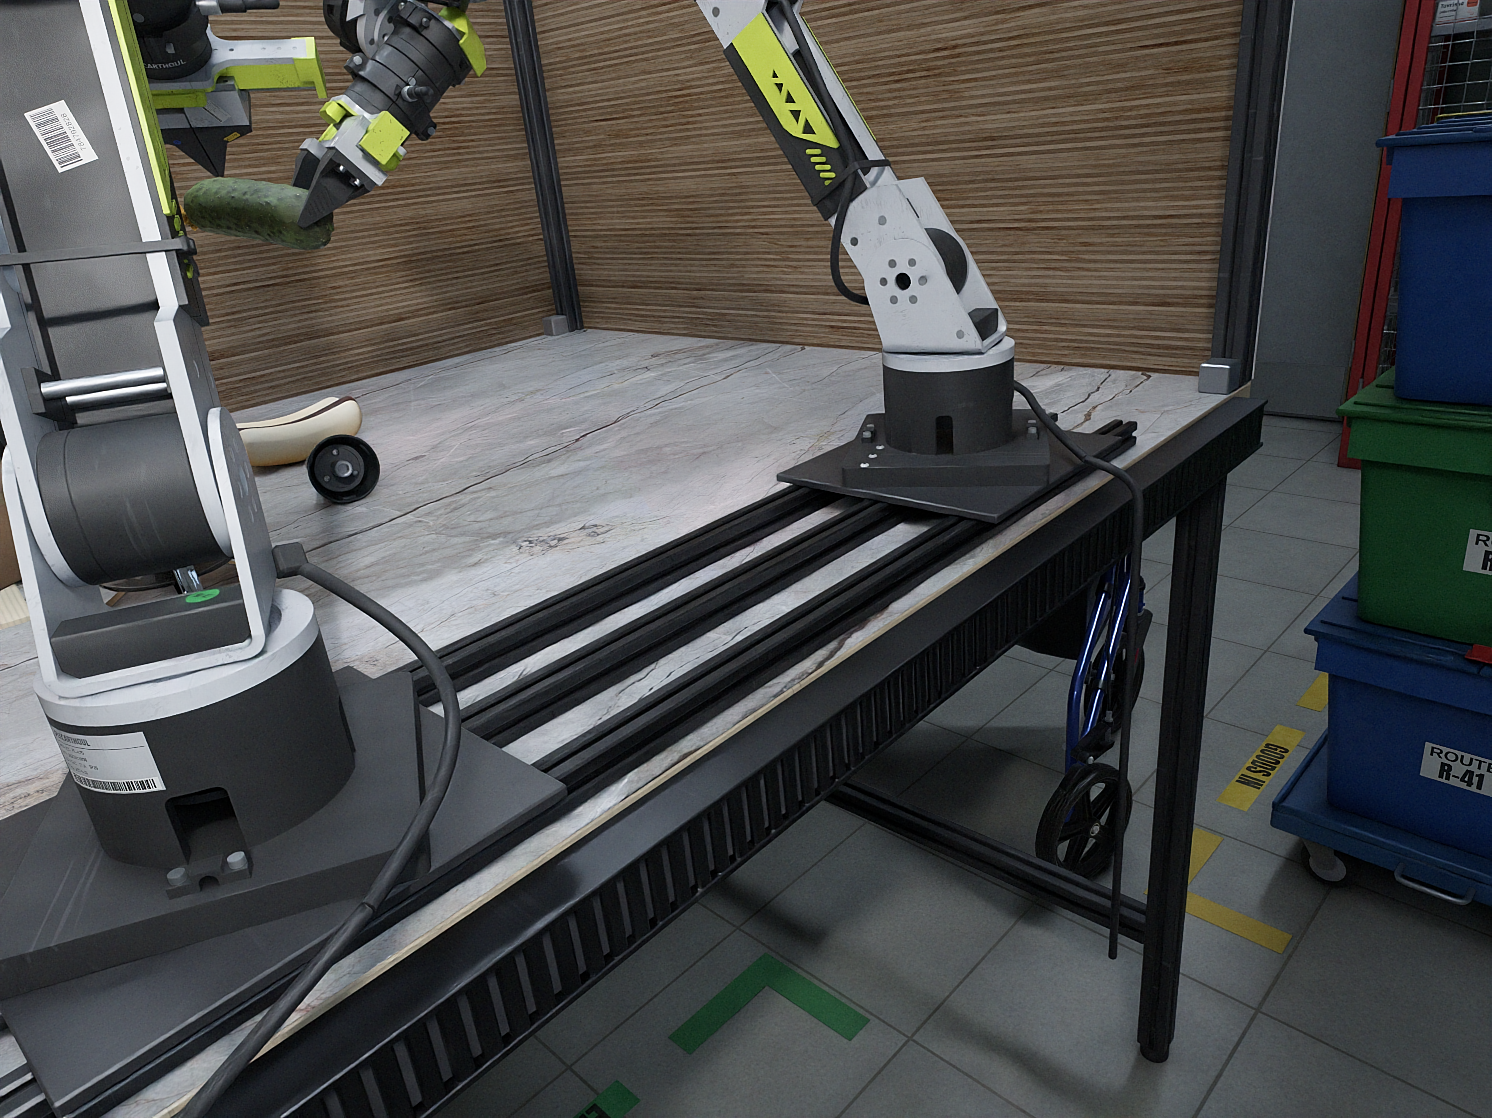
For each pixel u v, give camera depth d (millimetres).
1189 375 1003
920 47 1071
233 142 1221
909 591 610
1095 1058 1312
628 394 1166
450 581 695
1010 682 2183
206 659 352
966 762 1931
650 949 1563
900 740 2020
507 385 1276
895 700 540
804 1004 1435
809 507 742
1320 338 3520
